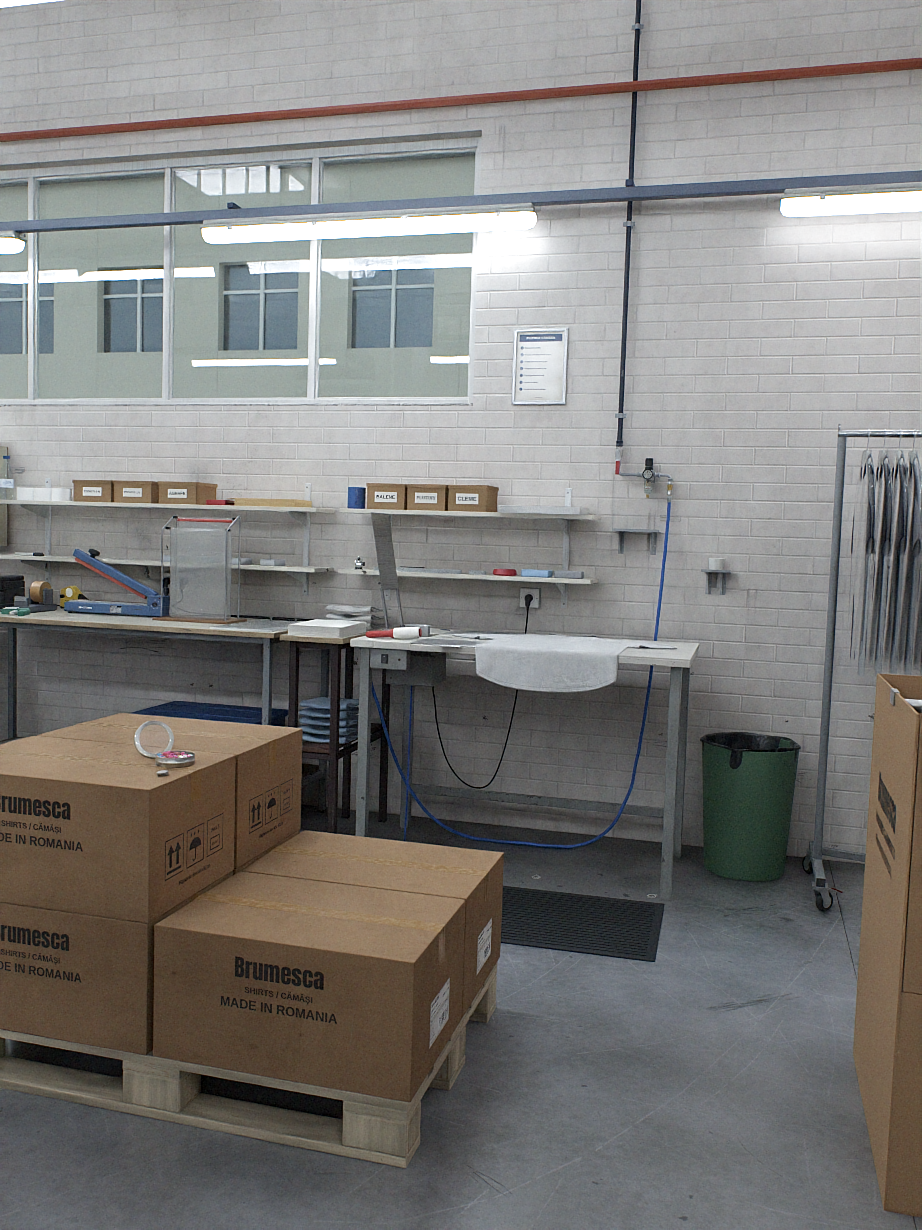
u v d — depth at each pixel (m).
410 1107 2.209
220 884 2.597
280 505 4.790
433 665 4.308
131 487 4.987
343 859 2.826
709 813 4.240
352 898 2.527
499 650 3.970
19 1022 2.430
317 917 2.395
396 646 4.090
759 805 4.115
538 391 4.675
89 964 2.369
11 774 2.396
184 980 2.309
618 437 4.542
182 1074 2.345
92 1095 2.405
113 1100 2.387
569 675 3.902
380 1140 2.212
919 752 2.039
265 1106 2.382
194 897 2.516
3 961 2.431
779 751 4.145
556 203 4.457
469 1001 2.637
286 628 4.466
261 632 4.296
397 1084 2.190
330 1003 2.219
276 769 2.914
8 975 2.430
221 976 2.284
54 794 2.365
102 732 2.913
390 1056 2.190
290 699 4.257
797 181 4.176
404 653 4.095
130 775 2.421
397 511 4.630
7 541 5.434
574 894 3.924
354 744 4.453
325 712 4.396
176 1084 2.336
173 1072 2.336
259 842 2.834
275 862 2.783
